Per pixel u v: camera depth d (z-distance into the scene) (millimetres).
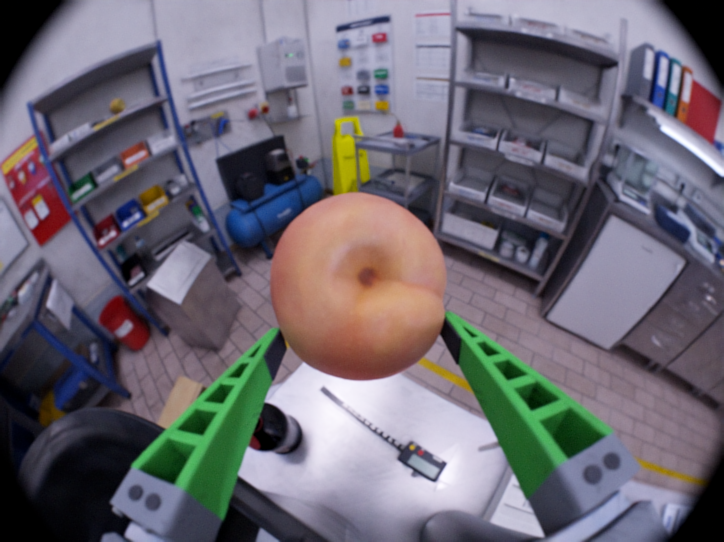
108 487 64
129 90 754
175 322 1118
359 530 182
